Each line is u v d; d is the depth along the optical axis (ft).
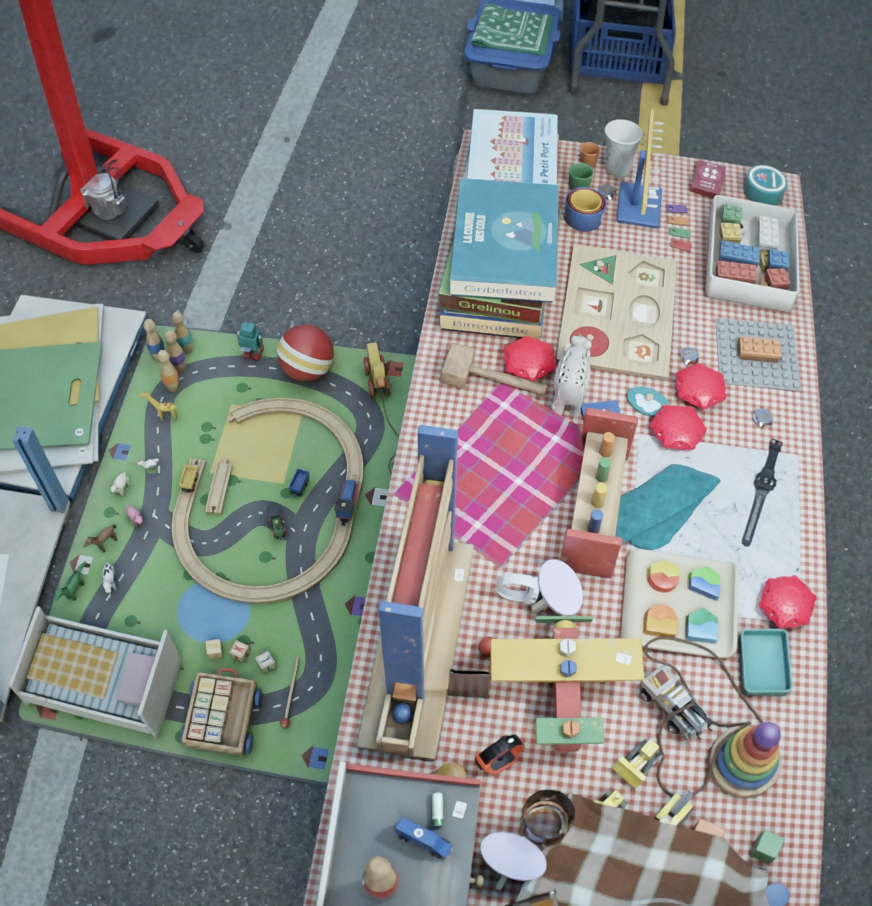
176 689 8.044
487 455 6.345
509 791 5.241
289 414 9.462
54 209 10.594
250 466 9.166
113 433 9.354
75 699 7.722
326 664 8.176
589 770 5.295
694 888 4.808
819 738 5.353
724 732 5.341
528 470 6.288
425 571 4.810
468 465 6.308
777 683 5.524
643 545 5.980
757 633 5.666
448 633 5.684
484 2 12.207
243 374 9.705
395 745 5.217
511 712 5.478
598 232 7.355
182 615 8.393
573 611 5.598
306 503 8.967
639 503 6.101
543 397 6.581
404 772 4.873
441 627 5.703
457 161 8.260
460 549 5.962
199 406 9.512
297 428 9.380
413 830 4.647
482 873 5.004
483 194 6.882
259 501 8.976
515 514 6.128
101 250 10.275
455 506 5.630
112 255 10.347
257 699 7.875
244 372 9.718
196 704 7.770
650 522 6.031
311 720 7.922
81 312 9.855
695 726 5.264
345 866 4.656
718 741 5.311
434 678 5.542
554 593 5.653
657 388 6.618
